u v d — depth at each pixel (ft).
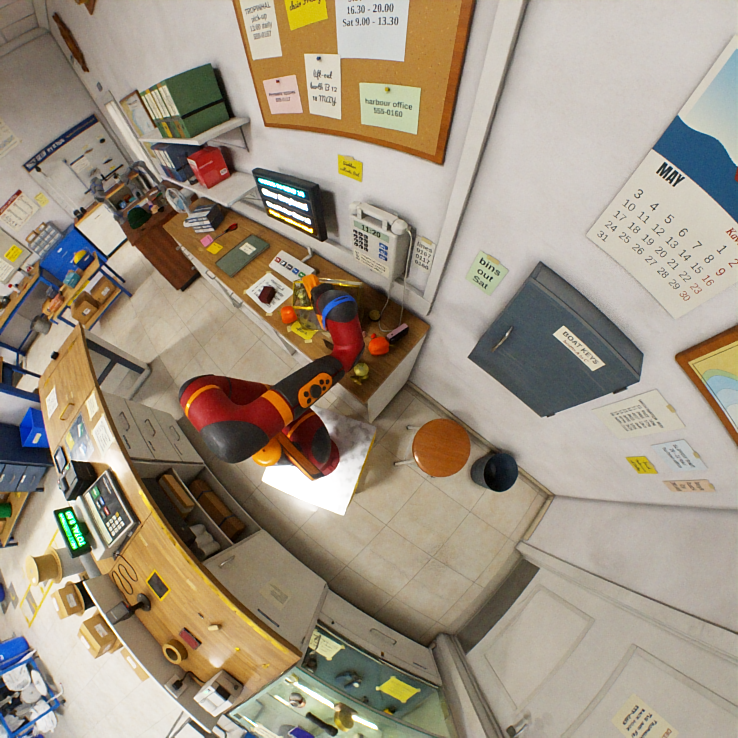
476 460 5.846
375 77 1.091
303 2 0.630
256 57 1.175
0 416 3.412
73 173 4.974
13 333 5.857
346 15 0.684
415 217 2.277
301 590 3.599
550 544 4.058
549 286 1.622
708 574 0.962
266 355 6.732
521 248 1.764
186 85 1.333
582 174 0.952
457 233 2.116
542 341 1.983
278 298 3.867
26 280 5.212
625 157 0.686
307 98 1.493
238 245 4.275
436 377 5.060
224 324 7.087
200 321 7.144
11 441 3.589
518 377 2.634
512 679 2.109
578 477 3.751
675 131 0.394
